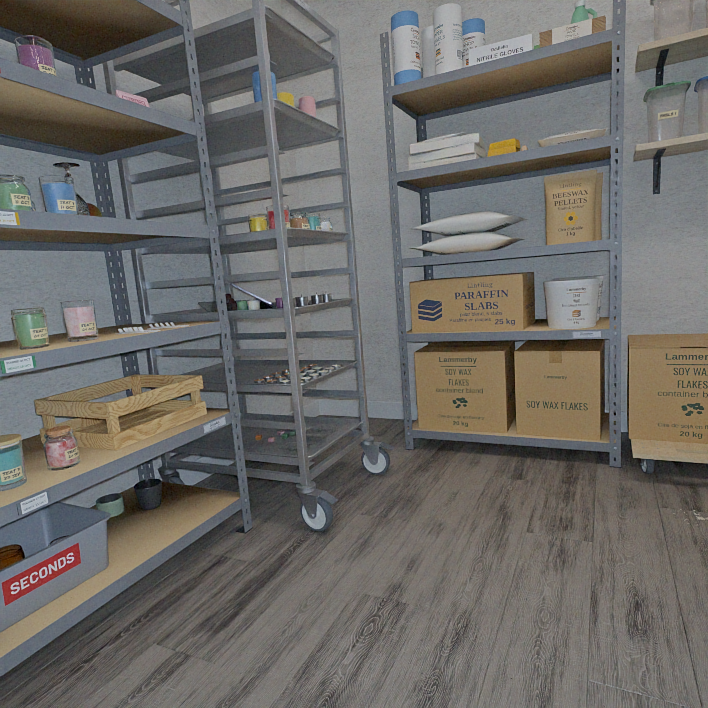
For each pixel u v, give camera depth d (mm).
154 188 2056
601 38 1843
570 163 2308
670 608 1238
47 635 1146
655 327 2351
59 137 1564
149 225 1394
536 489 1925
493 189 2547
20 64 1095
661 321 2337
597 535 1579
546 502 1816
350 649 1179
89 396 1631
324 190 2943
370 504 1906
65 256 1720
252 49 1744
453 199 2639
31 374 1620
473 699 1020
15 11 1427
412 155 2286
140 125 1504
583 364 2078
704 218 2204
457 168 2133
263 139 1906
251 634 1256
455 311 2282
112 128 1514
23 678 1180
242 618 1318
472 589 1361
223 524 1842
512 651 1136
